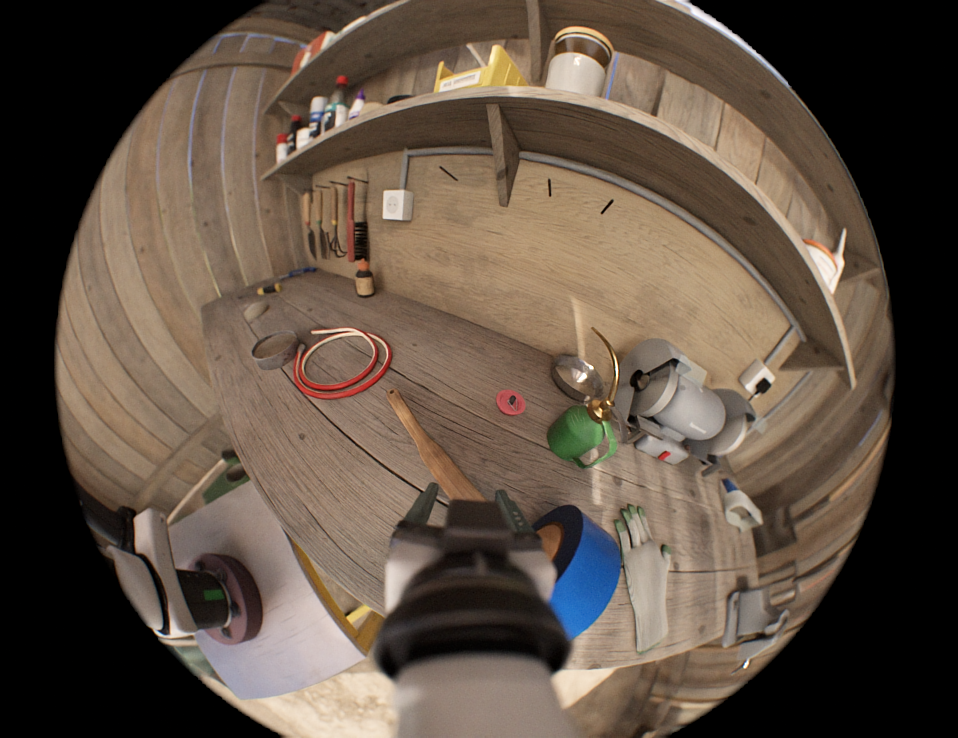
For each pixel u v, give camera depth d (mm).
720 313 238
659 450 278
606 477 257
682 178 119
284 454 179
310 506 148
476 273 477
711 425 204
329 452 207
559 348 497
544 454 280
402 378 343
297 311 438
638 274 308
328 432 227
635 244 279
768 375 174
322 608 107
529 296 454
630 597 100
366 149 299
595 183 247
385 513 173
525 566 58
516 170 287
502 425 310
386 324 471
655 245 258
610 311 382
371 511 170
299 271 676
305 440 206
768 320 156
